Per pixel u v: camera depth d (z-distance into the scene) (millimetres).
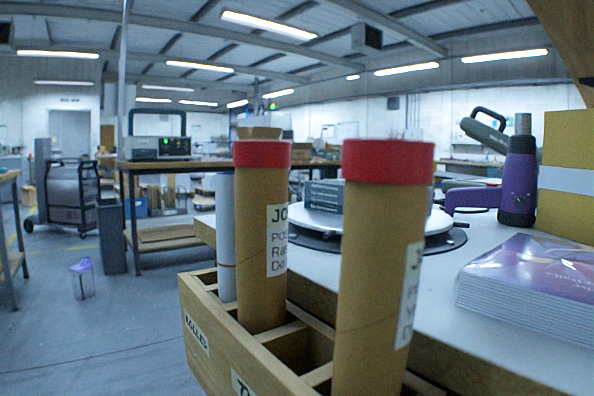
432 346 220
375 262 176
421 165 167
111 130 11413
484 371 185
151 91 12293
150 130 12512
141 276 2294
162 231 2767
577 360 165
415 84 7917
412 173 166
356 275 183
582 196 449
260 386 254
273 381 235
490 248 439
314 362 310
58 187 3081
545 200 528
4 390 906
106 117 11323
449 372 207
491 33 5936
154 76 10449
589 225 434
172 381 1200
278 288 307
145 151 2347
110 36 6607
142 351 1382
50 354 1214
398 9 5447
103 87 11066
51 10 4286
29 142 6793
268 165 282
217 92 14126
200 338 373
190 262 2680
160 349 1420
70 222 3124
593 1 345
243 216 293
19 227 1932
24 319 1450
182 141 2534
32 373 1055
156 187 4608
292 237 473
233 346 291
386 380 186
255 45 6883
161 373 1242
